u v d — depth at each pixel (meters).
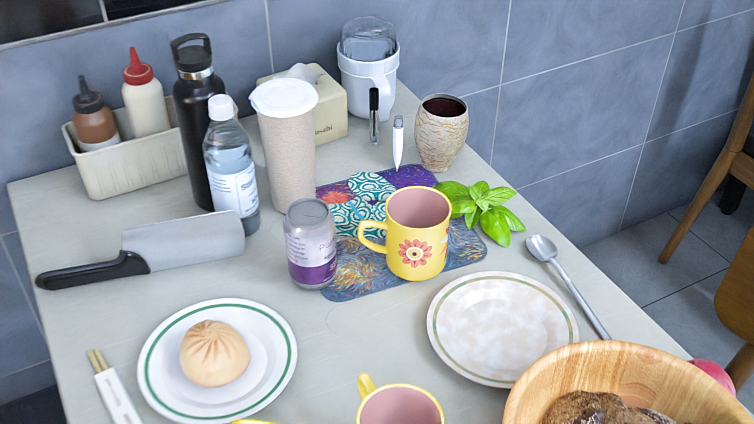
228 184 1.020
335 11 1.297
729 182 2.196
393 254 1.005
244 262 1.055
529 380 0.773
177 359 0.923
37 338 1.406
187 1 1.160
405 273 1.012
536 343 0.942
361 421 0.760
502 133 1.693
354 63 1.234
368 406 0.772
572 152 1.859
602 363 0.821
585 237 2.123
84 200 1.157
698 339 1.897
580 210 2.030
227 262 1.055
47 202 1.153
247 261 1.057
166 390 0.878
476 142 1.669
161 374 0.896
